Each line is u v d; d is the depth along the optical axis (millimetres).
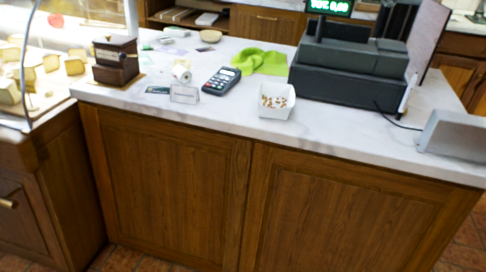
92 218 1401
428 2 1247
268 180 1052
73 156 1196
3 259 1536
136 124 1092
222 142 1025
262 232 1195
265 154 1001
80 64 1336
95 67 1064
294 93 1019
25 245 1360
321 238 1119
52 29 1558
